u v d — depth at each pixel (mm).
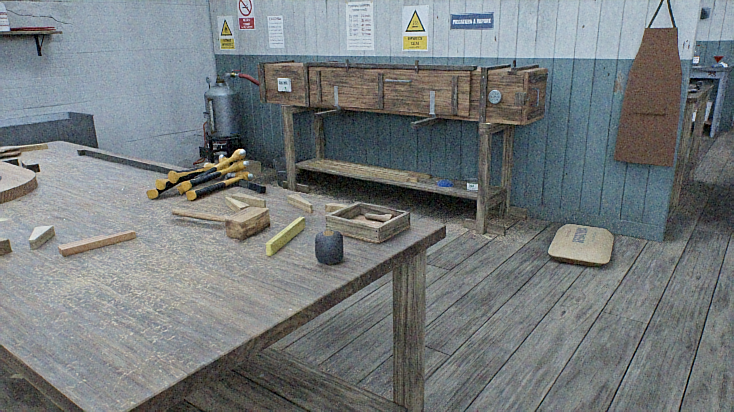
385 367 2333
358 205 1732
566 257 3286
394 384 1805
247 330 1092
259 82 4876
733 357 2355
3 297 1254
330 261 1382
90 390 917
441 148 4472
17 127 4041
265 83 4827
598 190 3785
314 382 1920
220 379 1948
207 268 1387
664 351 2408
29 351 1035
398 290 1687
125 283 1312
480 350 2443
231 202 1847
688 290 2958
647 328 2595
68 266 1417
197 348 1033
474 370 2300
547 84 3812
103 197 2023
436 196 4617
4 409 1815
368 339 2547
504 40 3918
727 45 7090
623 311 2754
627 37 3432
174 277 1339
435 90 3774
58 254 1497
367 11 4567
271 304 1195
